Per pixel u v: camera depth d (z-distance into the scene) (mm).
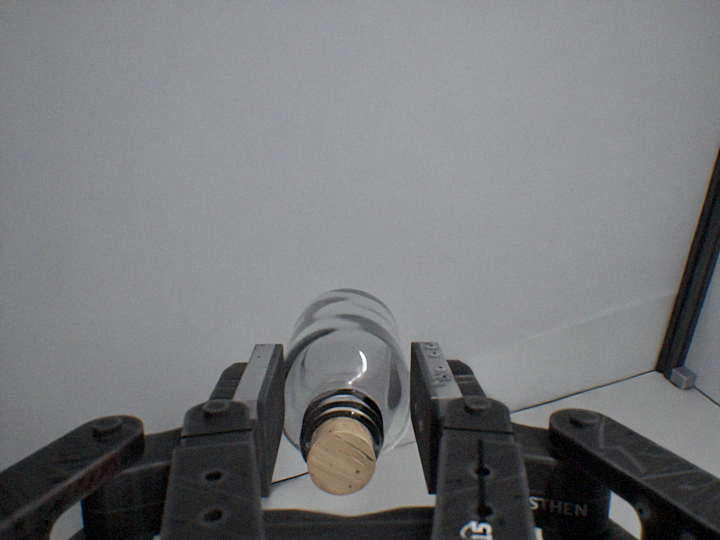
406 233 487
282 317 481
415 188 471
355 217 463
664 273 629
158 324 444
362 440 128
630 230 580
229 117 394
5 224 375
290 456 555
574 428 105
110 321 430
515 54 449
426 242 499
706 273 625
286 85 398
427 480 126
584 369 654
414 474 570
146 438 112
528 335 597
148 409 475
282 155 419
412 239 492
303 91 404
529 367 619
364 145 438
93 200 387
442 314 542
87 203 387
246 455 87
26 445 451
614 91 497
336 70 406
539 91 471
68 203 383
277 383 141
